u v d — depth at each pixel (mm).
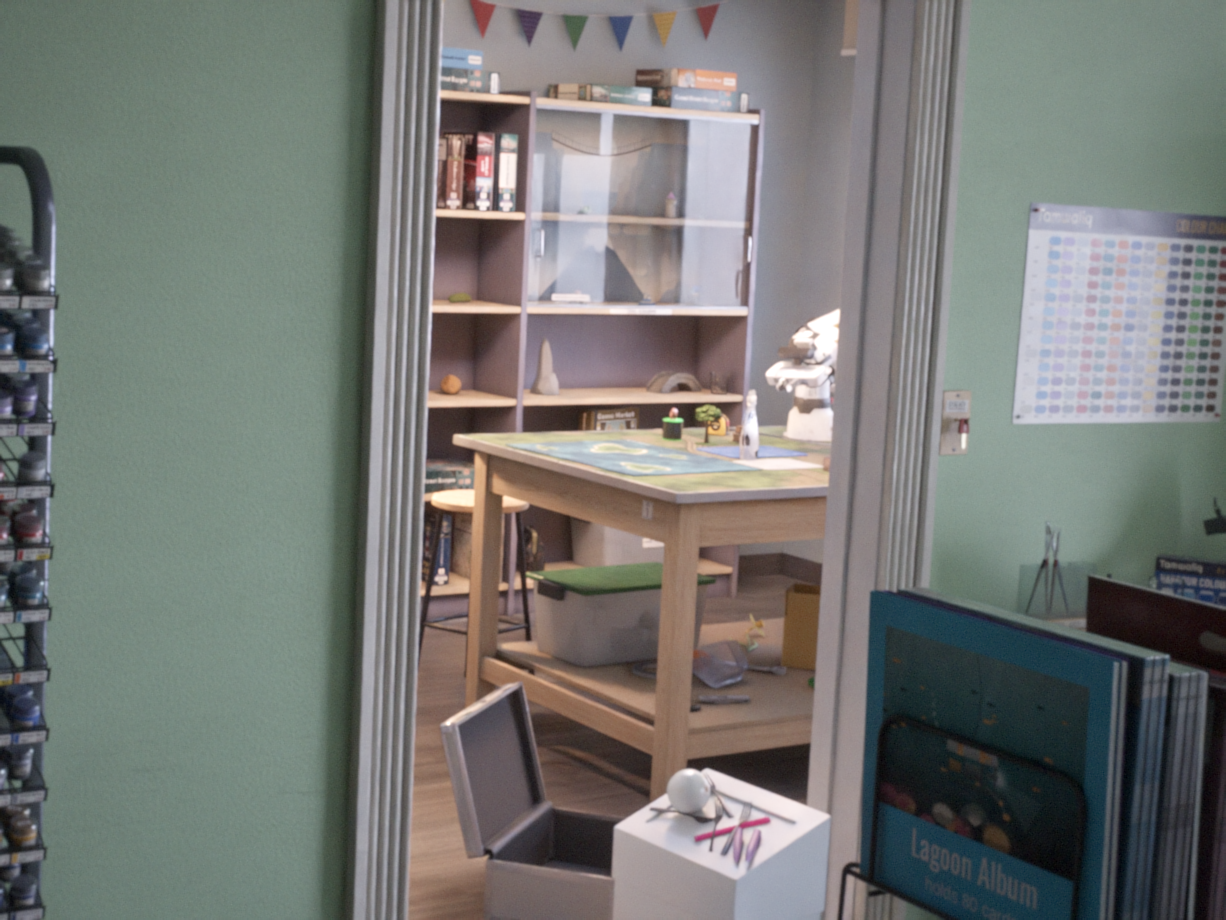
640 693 6119
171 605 3070
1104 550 4156
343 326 3162
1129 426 4146
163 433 3026
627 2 8536
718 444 6658
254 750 3178
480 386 8317
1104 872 1363
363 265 3166
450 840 5396
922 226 3758
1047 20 3873
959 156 3761
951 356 3857
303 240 3106
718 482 5793
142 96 2940
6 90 2834
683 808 3774
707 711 5948
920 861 1511
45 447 2656
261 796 3196
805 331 6585
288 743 3209
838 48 8959
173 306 3008
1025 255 3925
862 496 3849
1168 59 4063
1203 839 1424
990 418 3933
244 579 3129
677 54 8707
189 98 2978
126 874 3090
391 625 3259
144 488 3022
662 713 5719
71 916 3051
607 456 6207
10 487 2542
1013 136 3866
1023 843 1420
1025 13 3840
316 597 3200
